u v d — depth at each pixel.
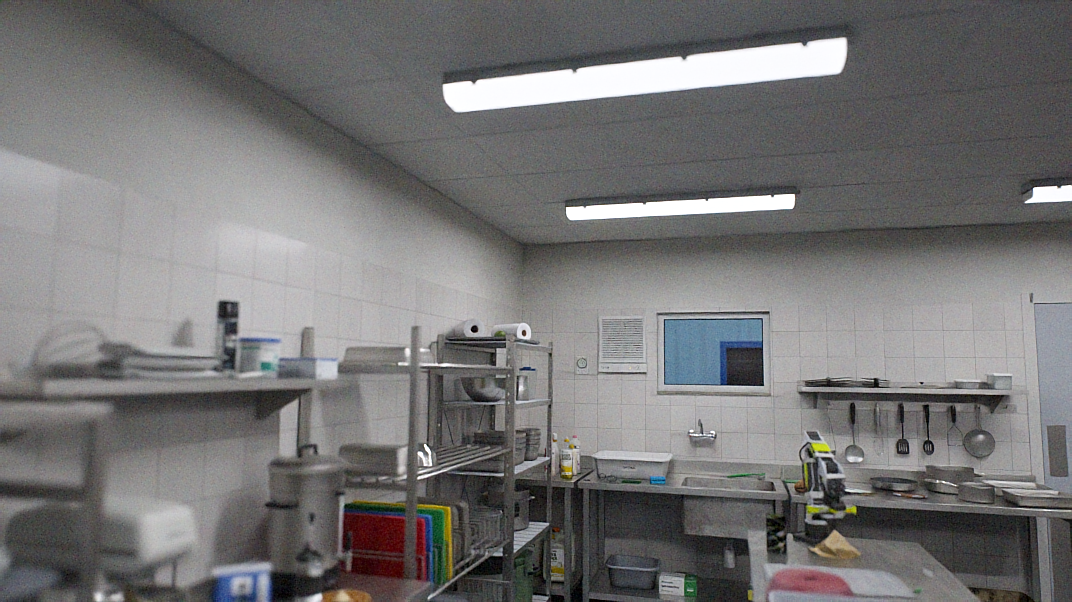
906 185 3.610
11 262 1.574
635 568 4.470
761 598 2.172
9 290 1.569
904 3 1.856
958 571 4.384
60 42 1.698
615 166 3.338
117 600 1.494
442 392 3.783
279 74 2.345
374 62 2.245
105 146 1.815
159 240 1.981
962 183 3.560
